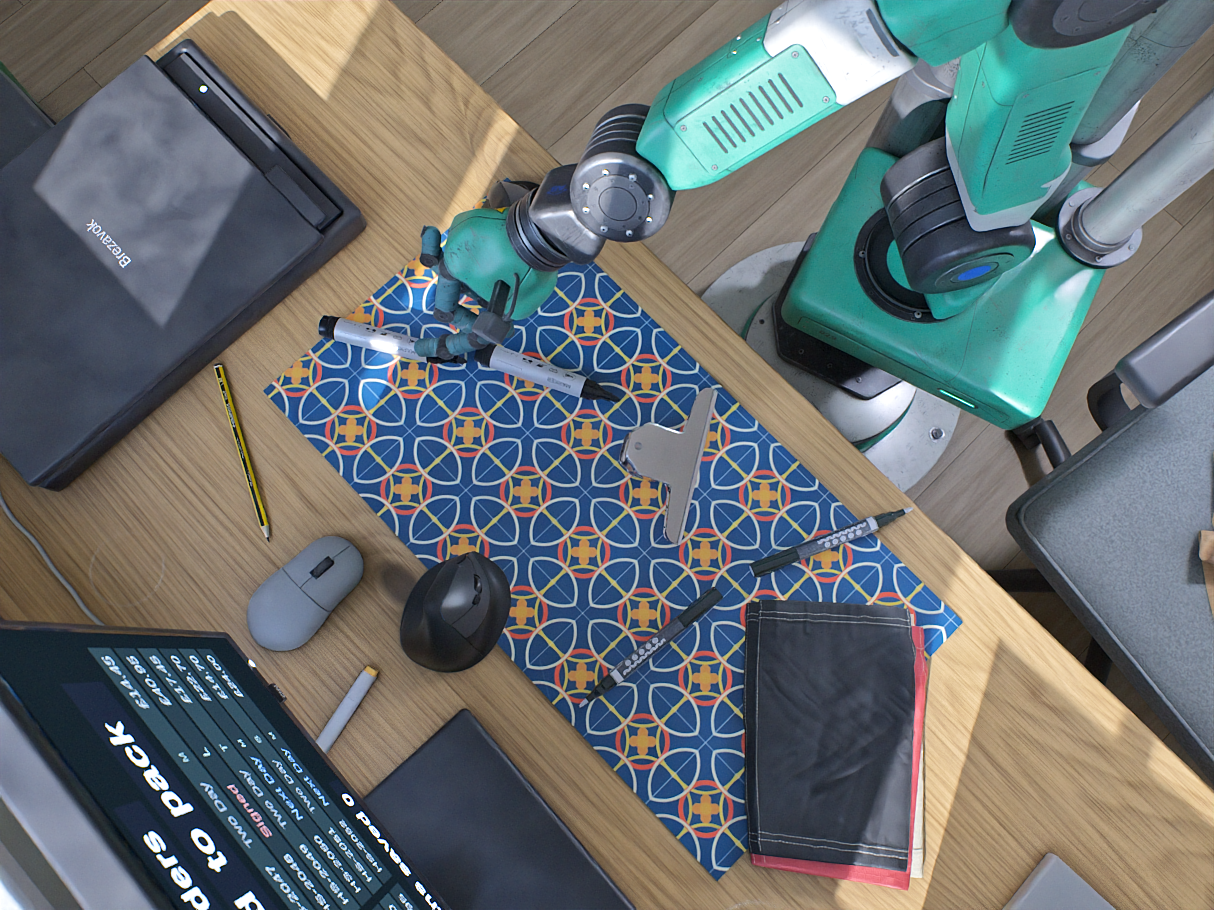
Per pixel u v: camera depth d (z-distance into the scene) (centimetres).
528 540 83.4
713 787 79.4
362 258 88.8
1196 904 77.7
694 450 84.1
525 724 80.5
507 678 81.3
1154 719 152.1
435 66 92.6
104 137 86.0
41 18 177.0
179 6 177.4
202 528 83.8
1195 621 109.7
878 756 78.3
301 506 84.2
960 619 82.1
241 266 83.5
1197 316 94.9
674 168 62.1
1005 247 83.4
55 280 83.3
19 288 83.2
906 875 76.6
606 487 84.4
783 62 55.0
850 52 53.7
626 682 81.1
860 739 78.5
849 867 77.0
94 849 39.5
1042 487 113.8
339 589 79.8
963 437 161.1
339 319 85.4
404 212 89.7
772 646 80.0
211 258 83.7
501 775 78.6
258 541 83.6
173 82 87.2
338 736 80.4
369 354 86.8
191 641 63.9
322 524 83.9
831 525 83.7
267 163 87.0
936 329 97.8
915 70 90.2
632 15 176.9
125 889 39.2
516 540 83.4
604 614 82.2
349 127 91.4
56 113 173.2
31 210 84.6
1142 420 115.3
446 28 176.4
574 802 79.3
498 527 83.7
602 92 173.8
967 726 80.4
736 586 82.6
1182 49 74.8
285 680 81.3
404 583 82.9
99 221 84.4
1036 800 79.3
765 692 79.2
